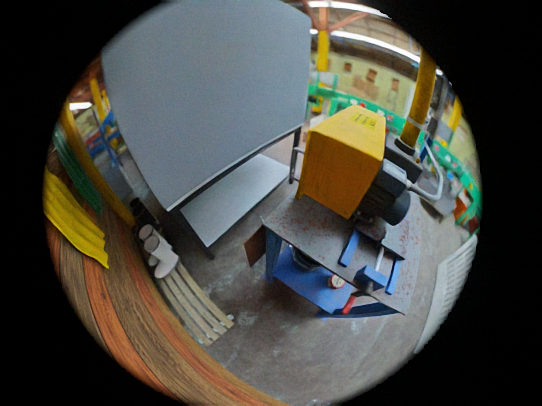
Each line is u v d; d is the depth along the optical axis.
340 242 0.431
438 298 0.527
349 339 0.696
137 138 0.381
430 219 1.336
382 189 0.360
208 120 0.585
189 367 0.345
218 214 1.274
